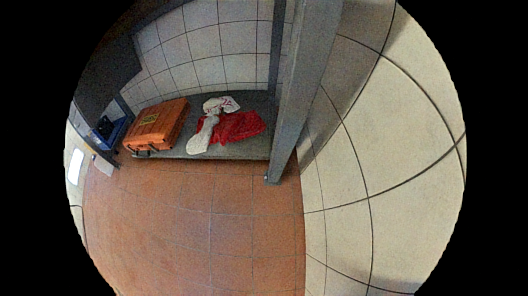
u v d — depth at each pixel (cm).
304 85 15.8
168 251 36.5
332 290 17.2
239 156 46.8
